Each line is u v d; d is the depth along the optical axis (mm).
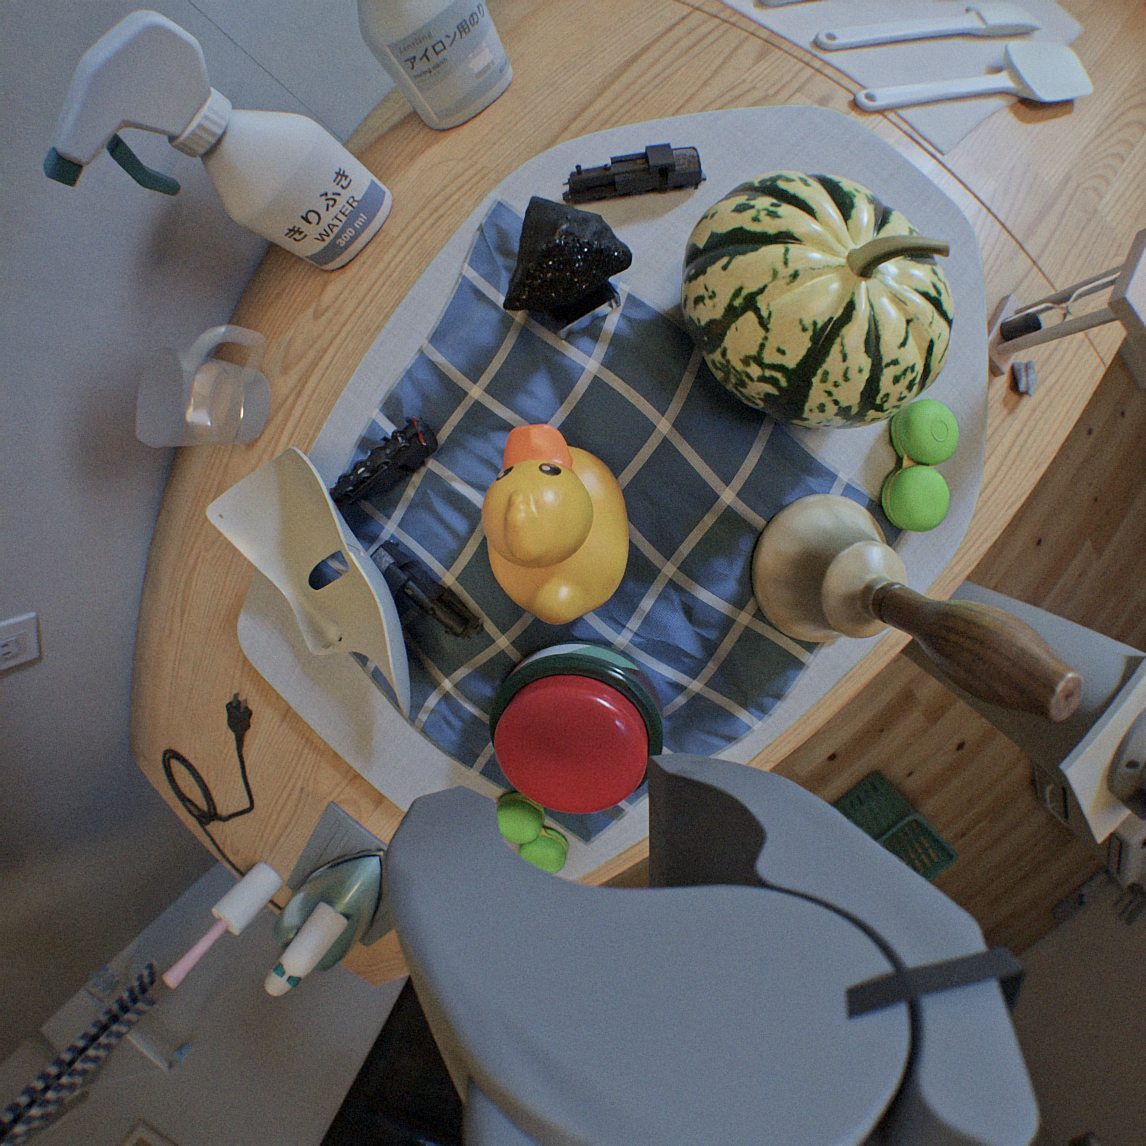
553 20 166
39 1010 397
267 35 106
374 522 253
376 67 175
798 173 107
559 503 155
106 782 459
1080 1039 637
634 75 177
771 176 109
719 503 215
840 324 113
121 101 60
